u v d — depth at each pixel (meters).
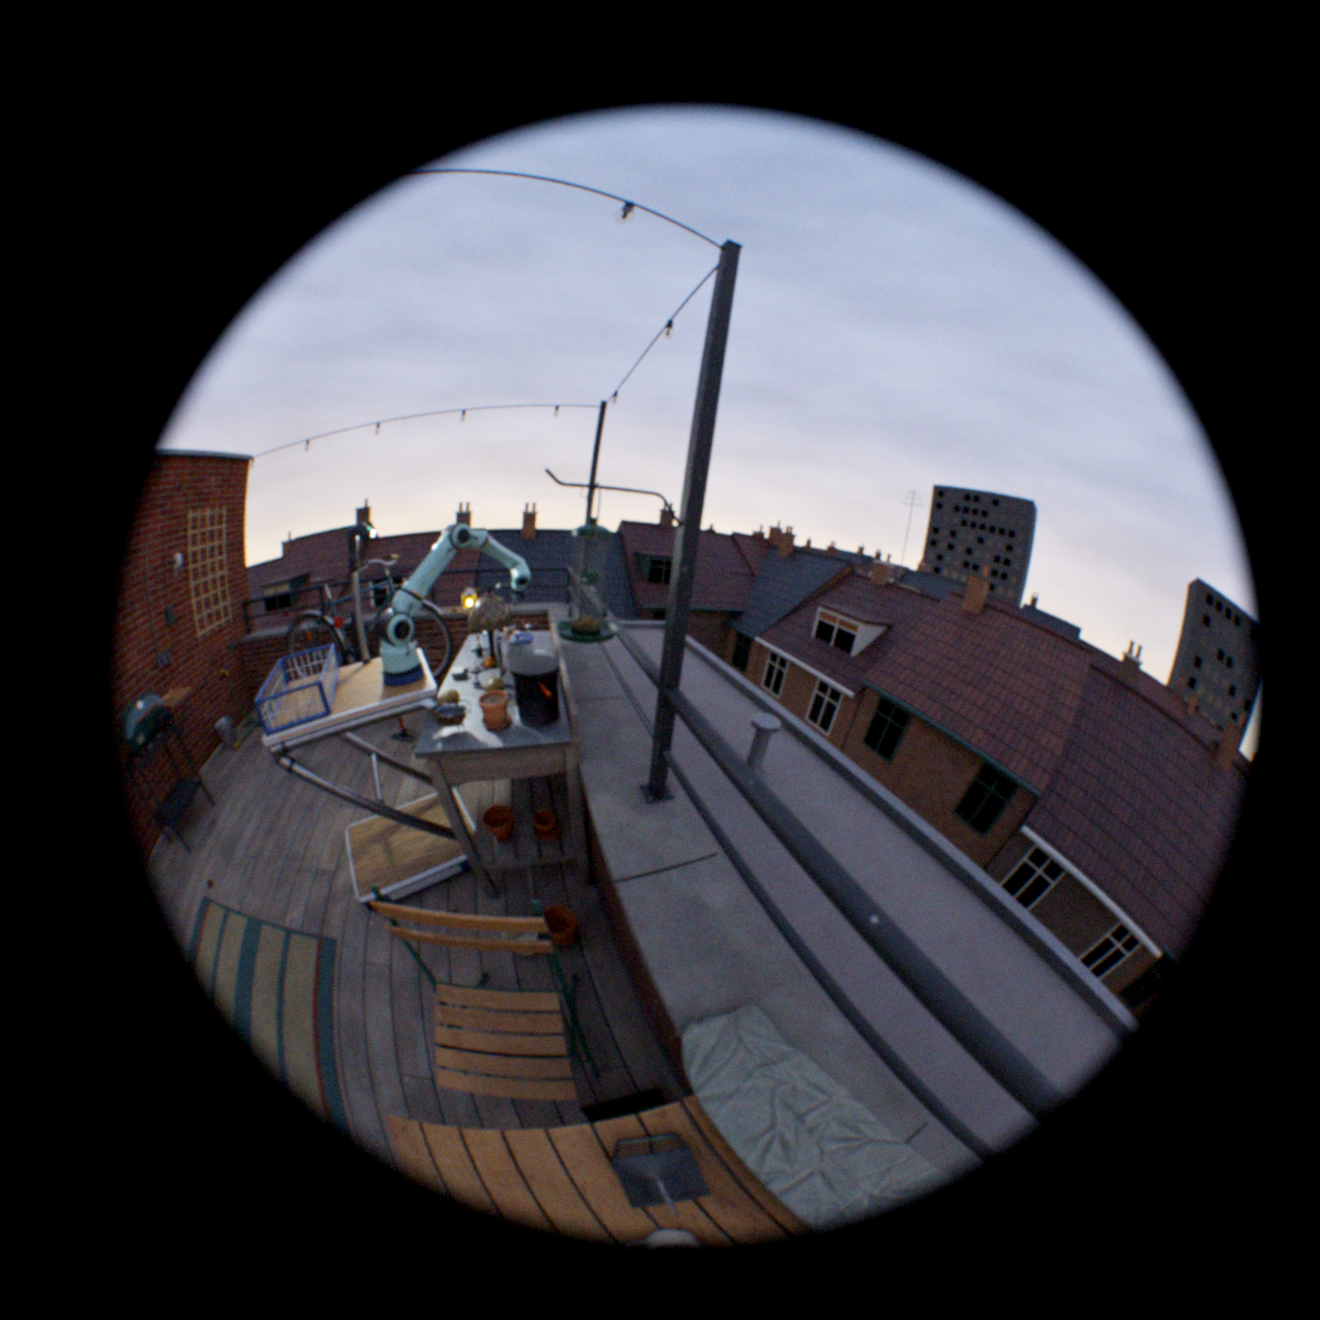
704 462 0.577
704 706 3.124
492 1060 0.306
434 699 0.918
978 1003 0.566
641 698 3.109
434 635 2.377
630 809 0.854
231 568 0.896
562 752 0.977
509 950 0.491
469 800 1.607
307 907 0.563
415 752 0.736
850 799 2.070
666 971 0.455
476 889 1.137
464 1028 0.524
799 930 1.173
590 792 0.889
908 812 1.815
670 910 0.588
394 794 1.444
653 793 0.903
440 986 0.439
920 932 1.061
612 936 1.089
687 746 2.493
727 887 0.656
